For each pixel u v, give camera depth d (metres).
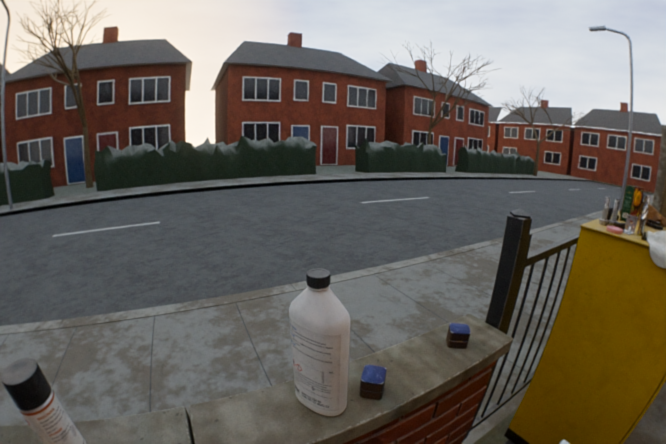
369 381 0.498
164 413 0.424
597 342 0.670
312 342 0.423
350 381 0.555
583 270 0.715
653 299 0.524
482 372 0.701
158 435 0.375
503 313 0.708
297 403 0.492
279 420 0.450
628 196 0.758
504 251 0.691
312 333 0.418
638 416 0.517
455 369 0.580
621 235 0.610
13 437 0.253
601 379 0.646
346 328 0.418
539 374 0.850
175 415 0.425
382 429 0.546
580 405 0.699
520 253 0.666
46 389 0.254
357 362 0.612
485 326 0.733
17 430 0.270
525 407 0.892
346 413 0.474
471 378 0.677
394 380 0.557
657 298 0.514
